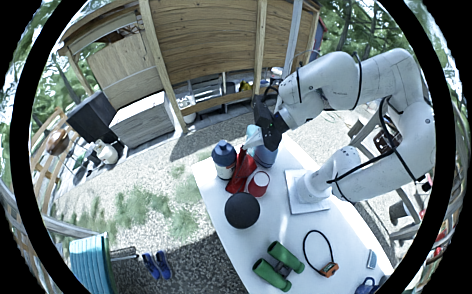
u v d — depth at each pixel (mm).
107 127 1185
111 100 2402
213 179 496
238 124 1893
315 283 191
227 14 897
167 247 777
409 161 53
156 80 2882
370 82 99
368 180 119
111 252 603
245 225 165
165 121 1620
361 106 2654
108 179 1209
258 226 362
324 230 315
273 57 1605
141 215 951
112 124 1171
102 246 386
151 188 1177
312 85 163
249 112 2124
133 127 1374
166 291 490
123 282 428
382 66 72
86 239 357
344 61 109
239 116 2048
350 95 134
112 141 1408
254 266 263
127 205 989
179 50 1005
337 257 232
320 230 318
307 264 246
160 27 729
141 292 419
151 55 2307
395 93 76
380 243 480
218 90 1744
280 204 410
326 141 1589
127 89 2530
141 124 1422
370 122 694
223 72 1532
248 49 1351
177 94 2928
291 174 479
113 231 756
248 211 179
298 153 572
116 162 1418
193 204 1080
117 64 1912
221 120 1976
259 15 976
